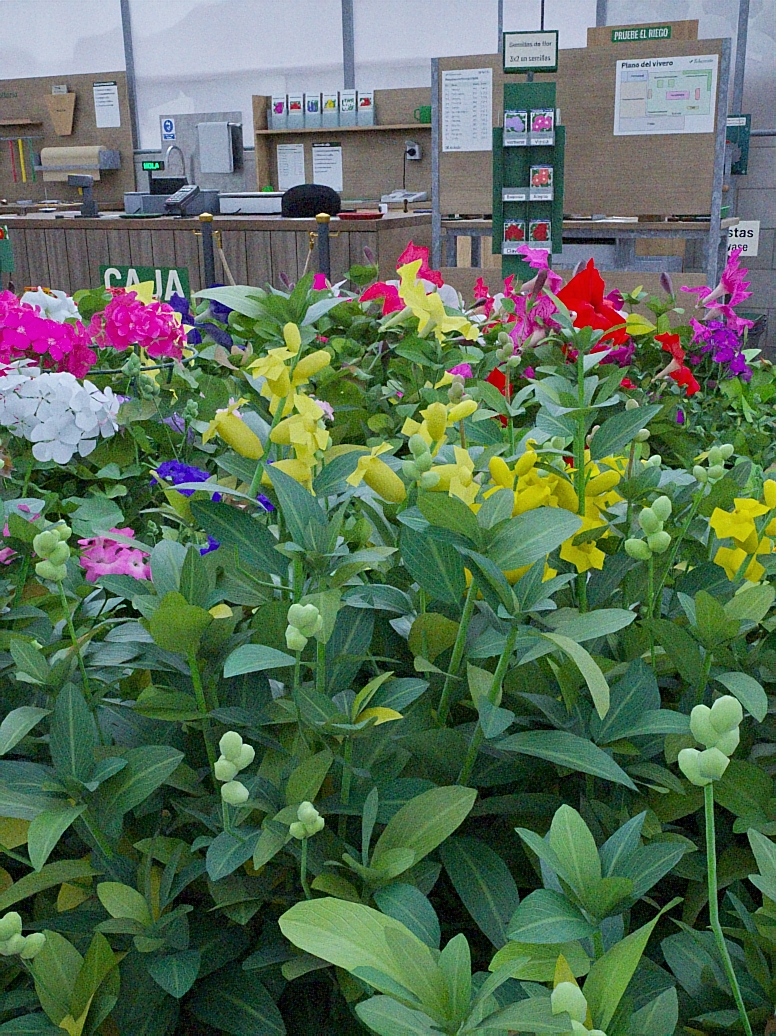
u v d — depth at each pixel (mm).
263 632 448
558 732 395
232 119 6887
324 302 458
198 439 1205
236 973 398
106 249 4926
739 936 318
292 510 400
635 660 431
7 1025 364
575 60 4049
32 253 5134
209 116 6957
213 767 447
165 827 488
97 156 7215
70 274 5063
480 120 4275
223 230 4622
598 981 273
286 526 471
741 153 5462
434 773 424
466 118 4299
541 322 1518
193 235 4690
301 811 333
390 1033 281
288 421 419
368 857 393
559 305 468
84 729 405
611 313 1408
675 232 4121
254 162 6904
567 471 492
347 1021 394
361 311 1949
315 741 425
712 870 246
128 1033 385
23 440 989
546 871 319
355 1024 395
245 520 478
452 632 426
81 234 4968
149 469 1027
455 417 431
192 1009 397
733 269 1657
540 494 440
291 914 245
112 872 417
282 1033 377
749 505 444
